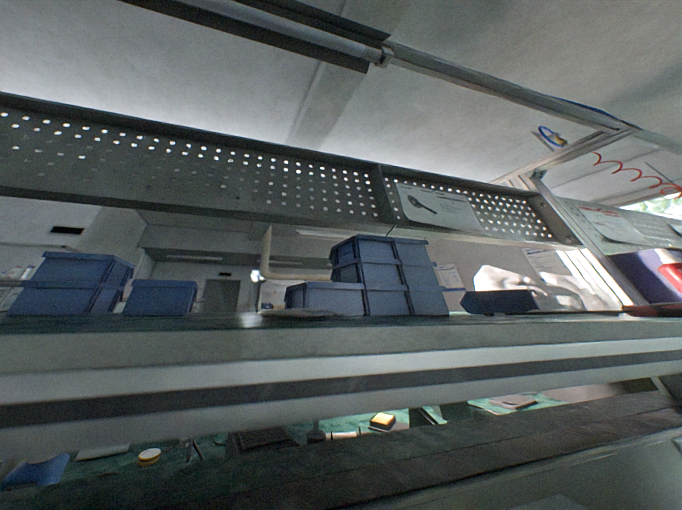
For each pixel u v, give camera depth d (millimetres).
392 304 388
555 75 1818
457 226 703
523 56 1681
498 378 185
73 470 436
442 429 416
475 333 206
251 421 131
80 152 505
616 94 1977
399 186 749
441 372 175
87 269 391
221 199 534
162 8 419
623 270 739
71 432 111
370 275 410
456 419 627
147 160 541
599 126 728
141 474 302
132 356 134
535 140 2522
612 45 1609
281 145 637
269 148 657
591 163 2919
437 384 169
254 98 2025
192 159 581
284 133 2432
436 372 174
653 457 378
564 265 3206
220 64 1743
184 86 1917
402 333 187
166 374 133
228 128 2366
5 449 103
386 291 400
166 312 329
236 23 449
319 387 148
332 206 618
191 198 514
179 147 592
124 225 4050
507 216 827
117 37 1570
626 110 2137
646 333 268
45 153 481
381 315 390
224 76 1833
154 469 311
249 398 136
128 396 123
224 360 145
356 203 651
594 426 430
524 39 1575
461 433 403
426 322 219
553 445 370
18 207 2967
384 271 423
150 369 132
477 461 330
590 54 1667
